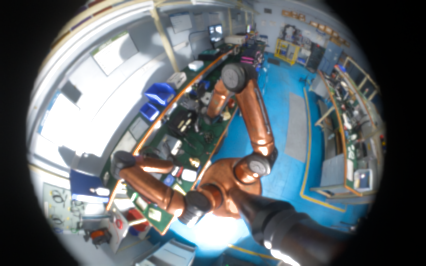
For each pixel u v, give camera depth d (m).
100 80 0.418
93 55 0.239
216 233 1.060
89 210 0.458
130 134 0.708
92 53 0.225
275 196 1.148
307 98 1.814
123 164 0.266
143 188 0.266
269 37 2.724
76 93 0.283
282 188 1.173
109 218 0.568
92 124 0.473
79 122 0.371
